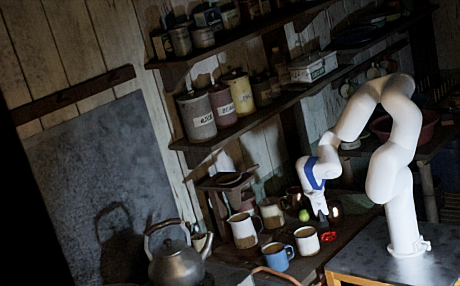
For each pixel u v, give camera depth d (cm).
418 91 366.8
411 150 184.1
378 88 189.3
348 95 322.0
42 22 193.2
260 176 276.3
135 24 220.8
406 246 197.9
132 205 221.6
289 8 277.9
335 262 206.0
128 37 218.6
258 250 231.6
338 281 207.0
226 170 259.3
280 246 219.0
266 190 279.9
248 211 253.9
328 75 277.2
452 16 359.1
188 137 228.9
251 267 223.3
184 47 213.6
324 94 312.8
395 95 174.0
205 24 233.6
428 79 375.9
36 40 191.8
